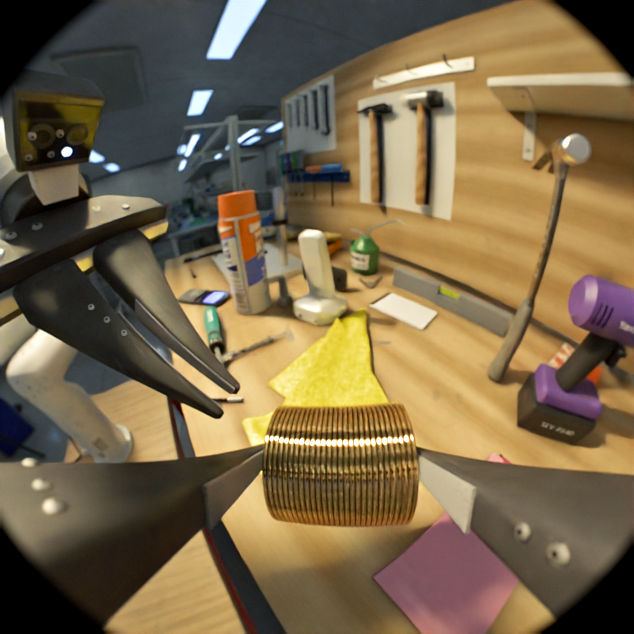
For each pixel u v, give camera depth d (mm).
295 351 389
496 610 63
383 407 101
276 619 274
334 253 795
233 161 1809
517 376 296
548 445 184
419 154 444
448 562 110
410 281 533
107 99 1053
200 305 531
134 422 424
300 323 456
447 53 267
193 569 189
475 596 78
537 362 313
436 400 287
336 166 671
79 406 260
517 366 314
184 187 5701
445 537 132
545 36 123
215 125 1532
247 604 302
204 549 223
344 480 74
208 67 1241
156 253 4404
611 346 123
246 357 378
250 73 1552
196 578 177
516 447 199
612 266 205
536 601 59
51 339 233
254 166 6687
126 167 4134
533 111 211
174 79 1257
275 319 470
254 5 614
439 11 606
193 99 1830
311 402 290
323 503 71
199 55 1016
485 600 73
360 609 91
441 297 480
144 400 487
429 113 391
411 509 67
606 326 119
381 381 326
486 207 398
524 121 241
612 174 157
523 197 318
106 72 744
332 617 86
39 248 57
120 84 959
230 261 425
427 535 138
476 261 469
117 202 106
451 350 369
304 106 692
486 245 433
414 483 69
